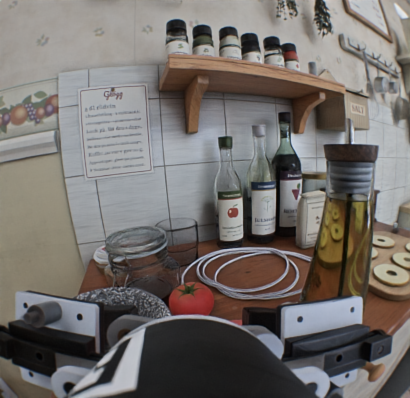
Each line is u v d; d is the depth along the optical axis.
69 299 0.079
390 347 0.062
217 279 0.356
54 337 0.062
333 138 0.613
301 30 0.512
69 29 0.333
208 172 0.500
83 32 0.346
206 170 0.498
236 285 0.334
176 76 0.347
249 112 0.503
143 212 0.469
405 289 0.225
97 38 0.361
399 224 0.883
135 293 0.189
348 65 0.598
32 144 0.351
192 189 0.496
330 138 0.609
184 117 0.457
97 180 0.423
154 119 0.437
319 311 0.079
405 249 0.332
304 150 0.581
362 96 0.493
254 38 0.380
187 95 0.419
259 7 0.457
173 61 0.305
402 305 0.212
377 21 0.612
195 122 0.440
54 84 0.355
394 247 0.350
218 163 0.504
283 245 0.466
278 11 0.441
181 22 0.322
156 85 0.422
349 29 0.574
